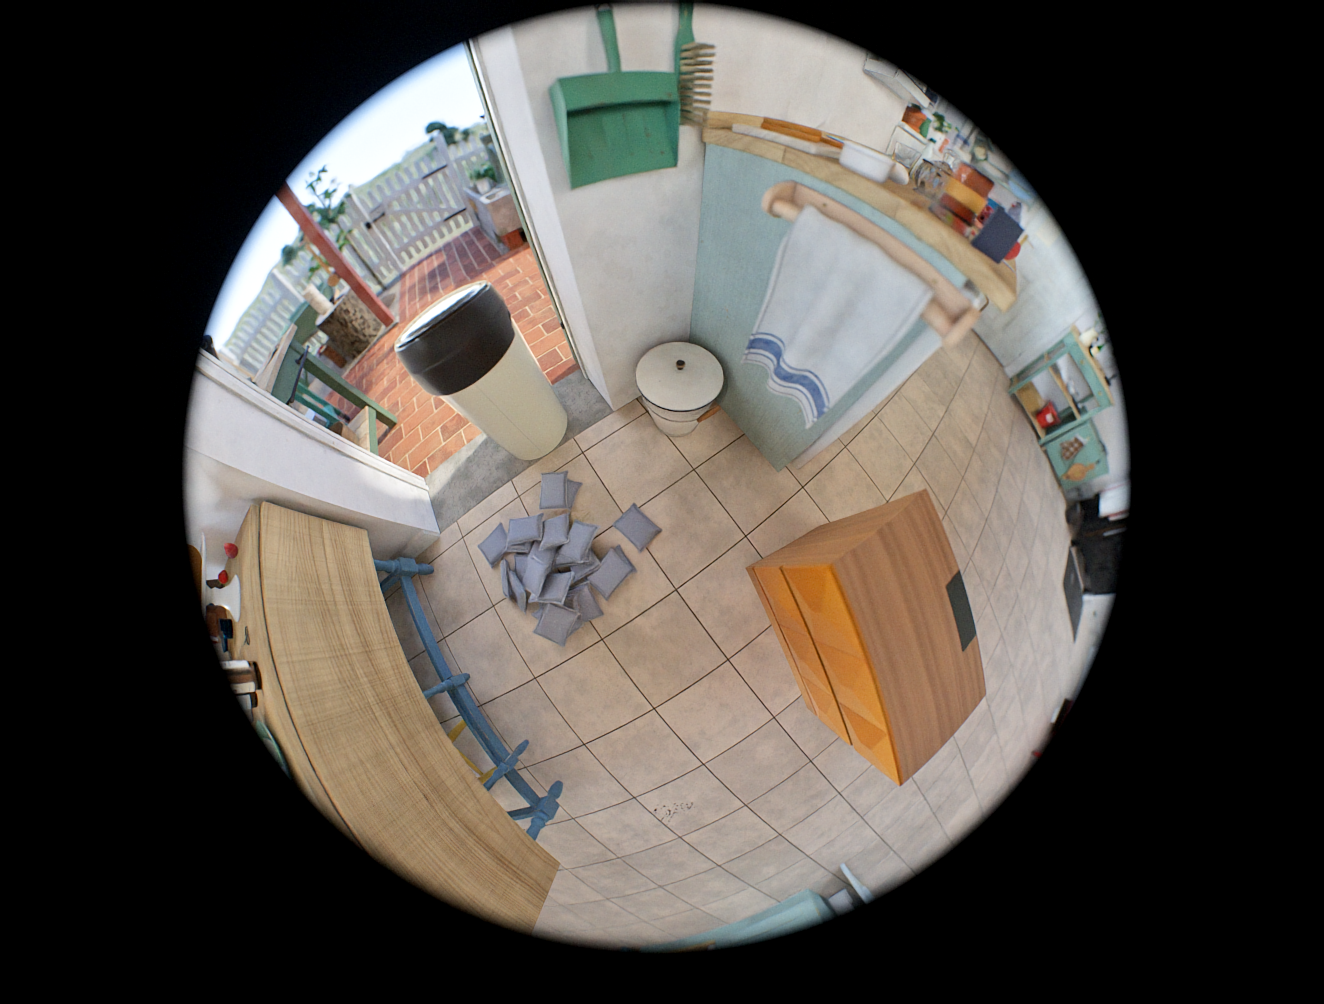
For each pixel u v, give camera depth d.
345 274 0.867
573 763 0.661
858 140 0.367
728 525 0.927
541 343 1.225
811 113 0.282
